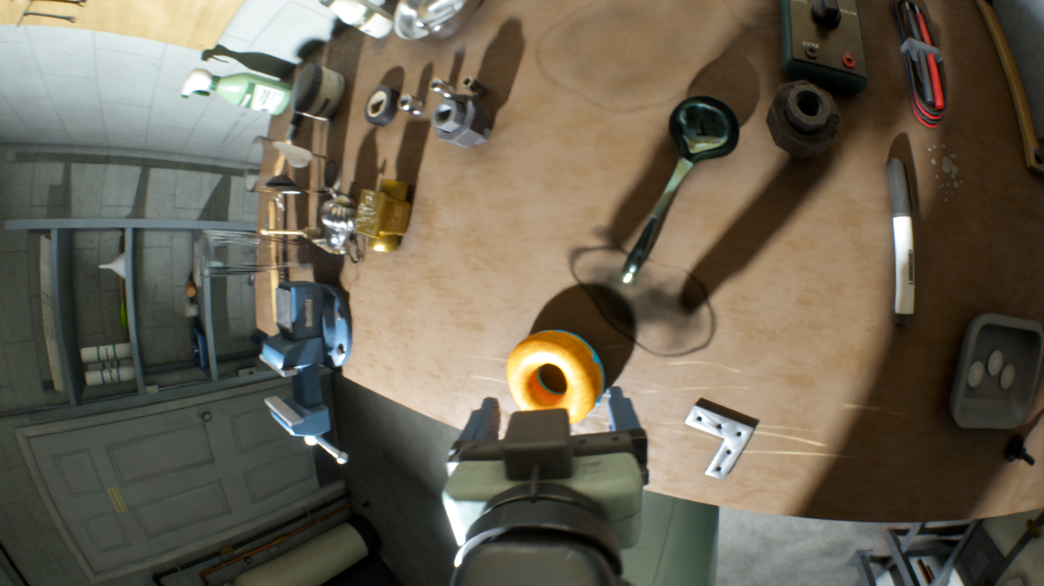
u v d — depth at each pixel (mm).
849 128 185
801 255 221
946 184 136
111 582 574
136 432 1004
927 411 153
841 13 145
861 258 193
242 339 1594
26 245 482
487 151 367
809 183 212
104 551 630
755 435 244
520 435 151
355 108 497
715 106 229
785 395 231
